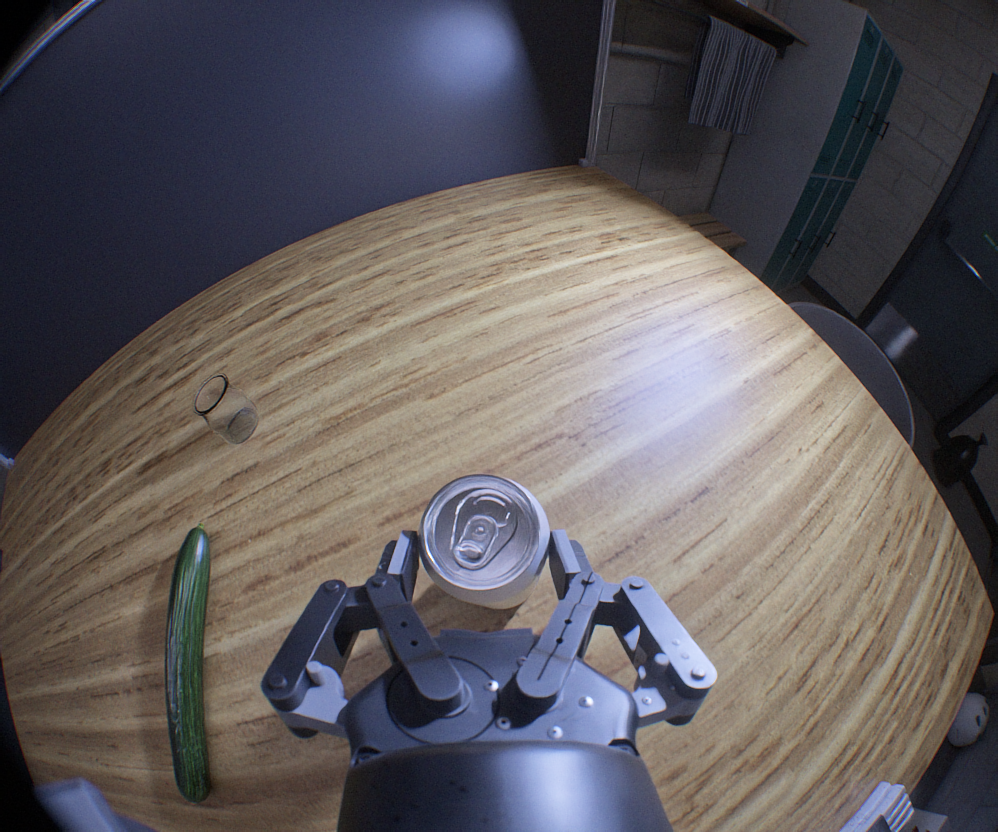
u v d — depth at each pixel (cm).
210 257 45.9
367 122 46.2
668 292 49.6
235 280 50.4
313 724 6.5
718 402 39.4
